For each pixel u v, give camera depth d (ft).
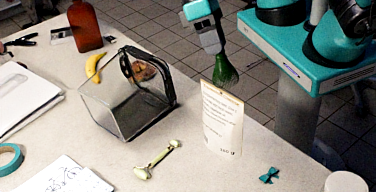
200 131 3.458
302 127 5.076
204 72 8.439
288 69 4.146
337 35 3.658
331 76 3.802
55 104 3.887
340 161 6.147
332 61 3.836
